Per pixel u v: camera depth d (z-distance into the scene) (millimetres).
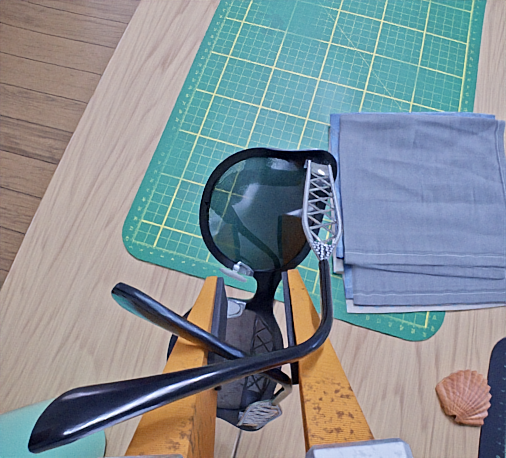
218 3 426
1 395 302
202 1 427
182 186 356
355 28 415
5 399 301
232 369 70
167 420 77
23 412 233
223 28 412
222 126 376
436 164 353
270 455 292
